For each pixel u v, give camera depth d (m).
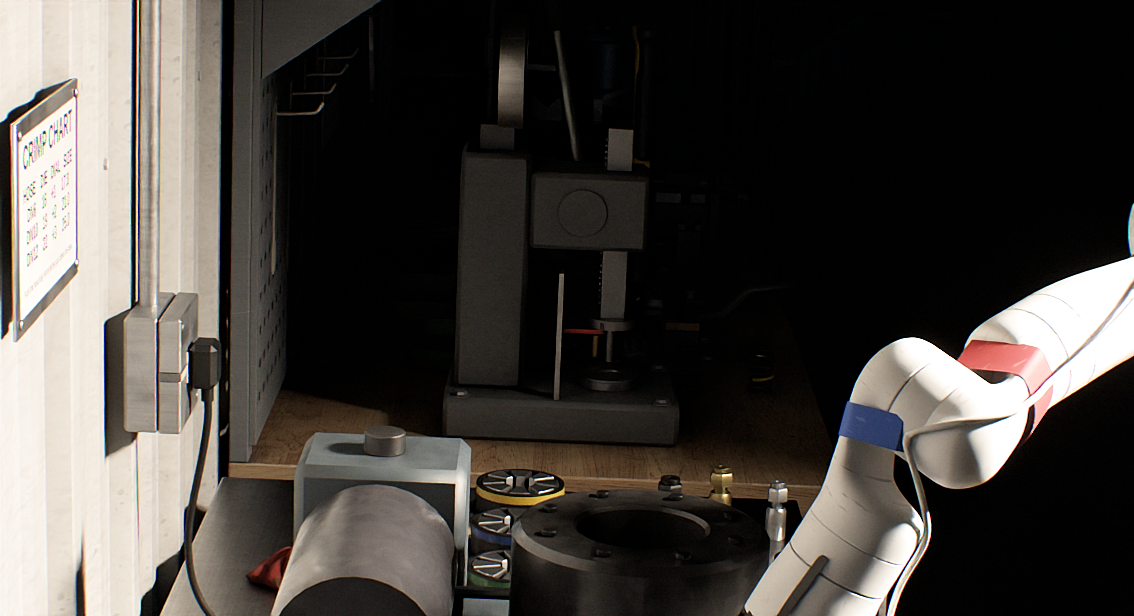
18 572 1.778
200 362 2.109
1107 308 1.592
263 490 2.614
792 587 1.537
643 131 3.384
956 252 8.215
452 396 2.818
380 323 3.337
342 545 1.697
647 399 2.839
